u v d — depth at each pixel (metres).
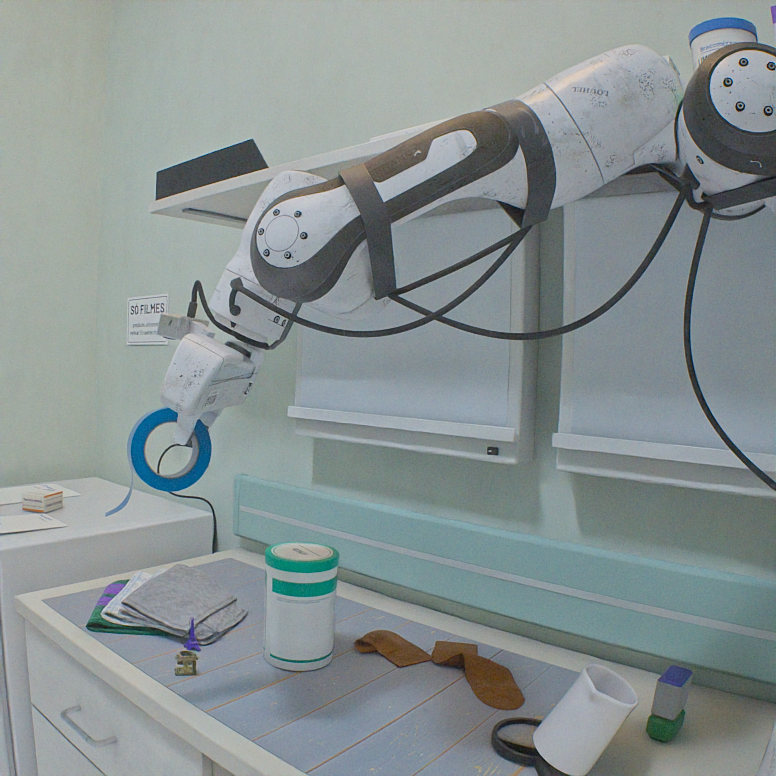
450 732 0.705
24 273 1.775
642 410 0.781
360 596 1.170
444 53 1.036
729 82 0.381
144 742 0.834
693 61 0.631
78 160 1.851
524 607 0.948
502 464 1.010
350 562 1.209
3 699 1.189
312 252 0.546
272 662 0.884
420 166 0.518
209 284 1.539
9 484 1.794
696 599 0.754
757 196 0.435
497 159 0.498
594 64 0.489
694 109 0.411
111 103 1.859
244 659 0.907
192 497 1.522
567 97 0.494
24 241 1.765
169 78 1.635
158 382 1.711
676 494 0.805
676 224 0.731
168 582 1.046
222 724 0.732
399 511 1.126
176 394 0.649
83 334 1.918
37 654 1.087
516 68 0.941
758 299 0.662
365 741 0.693
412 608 1.108
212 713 0.754
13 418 1.789
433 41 1.049
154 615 0.961
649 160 0.509
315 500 1.270
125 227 1.810
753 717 0.659
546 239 0.934
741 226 0.670
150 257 1.719
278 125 1.346
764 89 0.367
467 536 1.023
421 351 1.039
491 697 0.778
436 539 1.068
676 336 0.742
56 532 1.292
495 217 0.926
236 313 0.676
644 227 0.763
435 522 1.069
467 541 1.024
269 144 1.369
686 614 0.763
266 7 1.353
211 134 1.513
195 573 1.104
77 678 0.973
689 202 0.483
